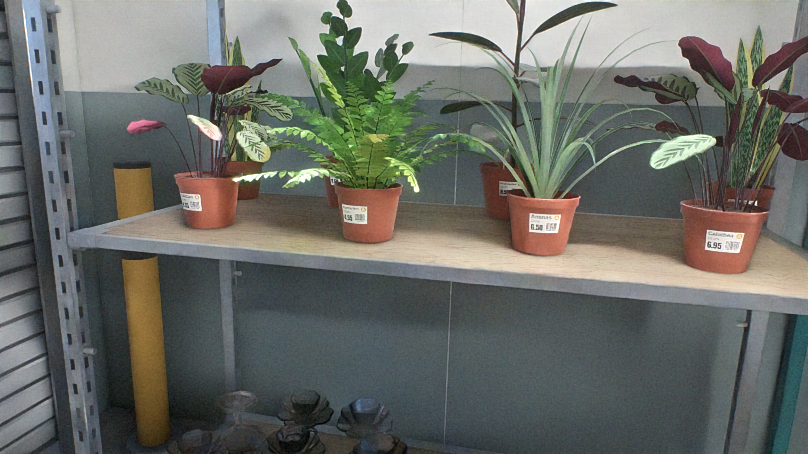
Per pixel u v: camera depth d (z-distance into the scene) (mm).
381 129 955
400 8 1523
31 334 1612
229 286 1565
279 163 1700
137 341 1731
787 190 1194
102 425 1932
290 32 1608
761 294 759
